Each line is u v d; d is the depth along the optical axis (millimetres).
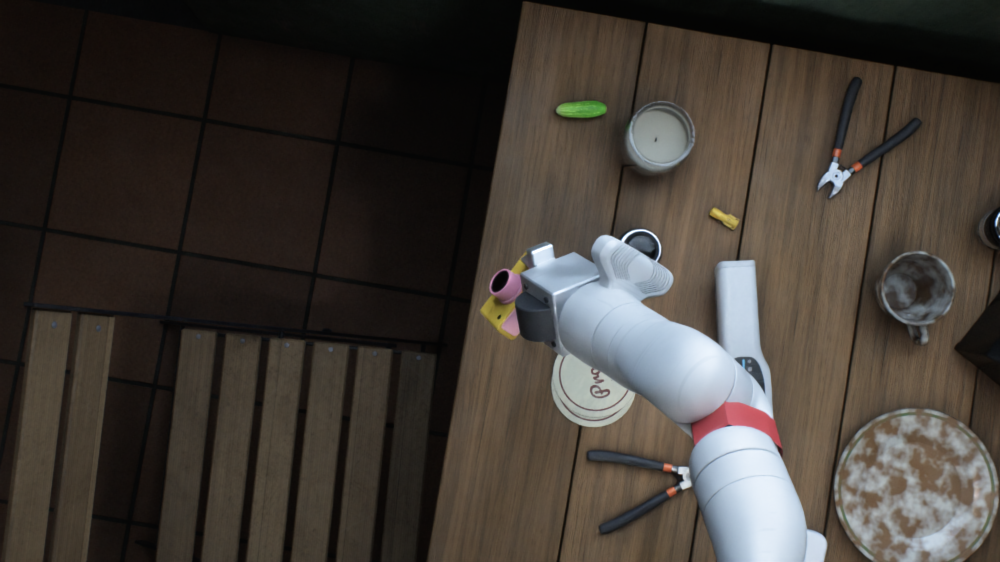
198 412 1756
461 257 2231
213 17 2119
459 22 1881
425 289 2226
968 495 1471
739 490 889
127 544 2184
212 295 2214
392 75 2246
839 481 1460
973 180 1504
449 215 2235
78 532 1454
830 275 1492
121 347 2203
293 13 1998
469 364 1473
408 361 1769
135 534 2185
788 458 1478
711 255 1489
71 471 1438
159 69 2234
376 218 2230
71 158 2220
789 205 1495
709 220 1491
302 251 2223
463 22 1877
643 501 1470
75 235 2212
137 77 2232
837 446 1486
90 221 2214
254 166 2229
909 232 1498
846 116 1493
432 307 2224
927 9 1466
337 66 2244
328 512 1754
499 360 1474
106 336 1475
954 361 1490
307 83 2241
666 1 1605
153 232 2217
